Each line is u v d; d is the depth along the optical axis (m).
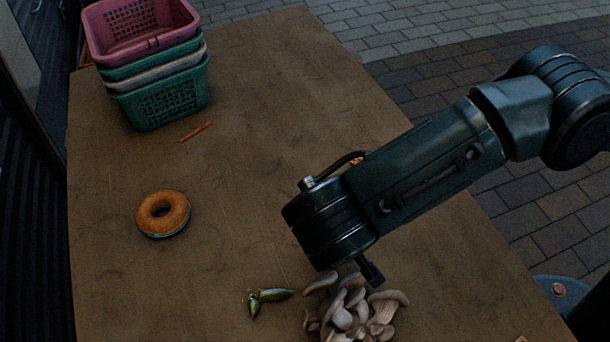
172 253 0.718
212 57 1.087
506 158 0.332
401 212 0.340
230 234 0.735
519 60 0.345
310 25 1.154
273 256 0.702
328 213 0.345
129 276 0.694
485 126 0.313
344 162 0.374
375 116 0.897
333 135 0.869
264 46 1.100
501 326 0.593
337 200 0.349
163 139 0.900
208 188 0.804
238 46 1.111
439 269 0.664
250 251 0.711
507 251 0.672
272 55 1.069
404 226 0.720
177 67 0.834
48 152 1.523
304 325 0.566
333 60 1.037
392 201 0.331
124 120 0.954
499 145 0.314
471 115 0.317
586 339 0.964
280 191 0.787
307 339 0.610
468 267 0.661
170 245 0.729
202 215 0.765
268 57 1.065
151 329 0.632
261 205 0.770
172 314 0.647
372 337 0.586
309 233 0.351
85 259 0.720
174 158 0.861
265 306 0.647
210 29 1.185
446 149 0.322
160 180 0.826
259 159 0.841
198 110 0.945
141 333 0.628
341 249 0.343
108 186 0.827
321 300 0.602
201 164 0.845
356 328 0.561
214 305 0.653
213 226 0.748
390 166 0.335
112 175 0.845
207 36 1.160
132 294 0.672
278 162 0.833
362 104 0.924
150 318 0.644
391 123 0.881
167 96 0.873
